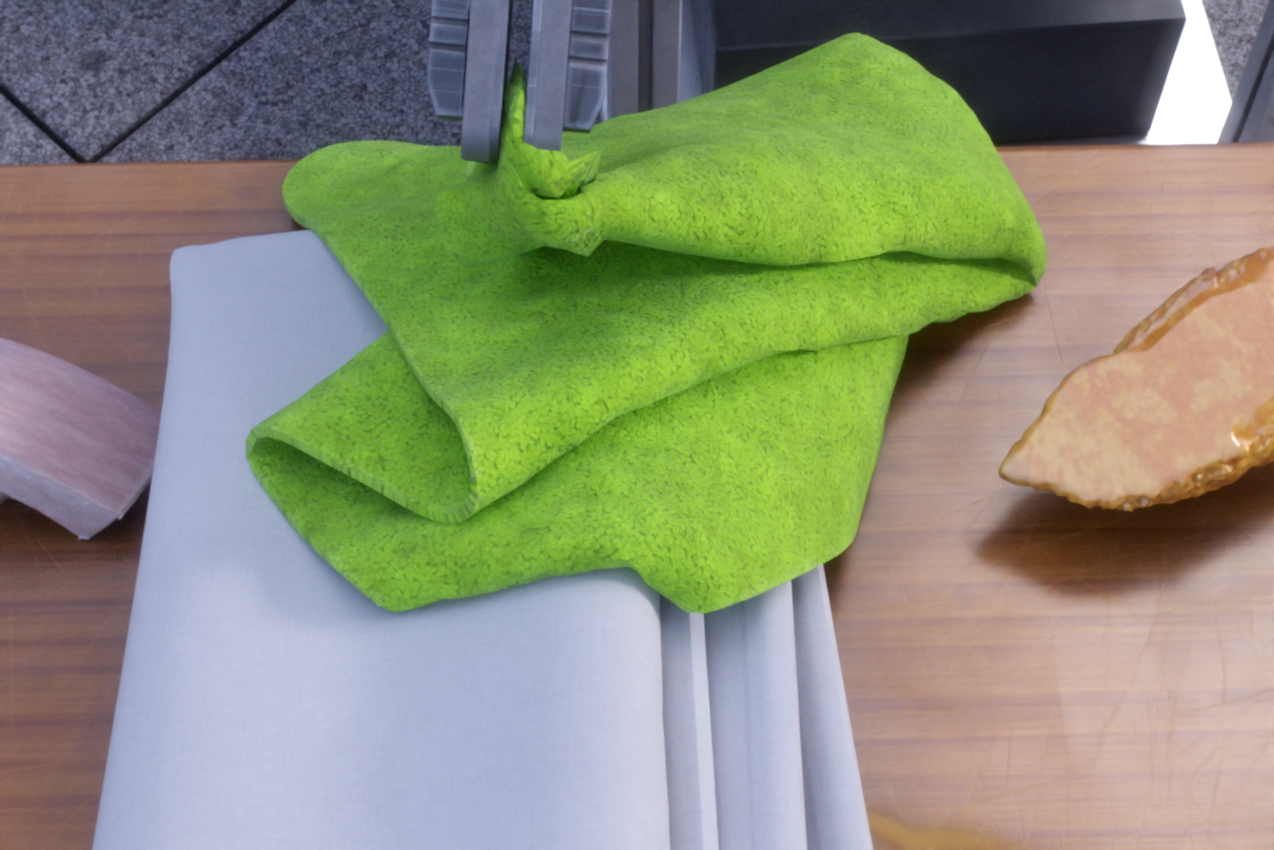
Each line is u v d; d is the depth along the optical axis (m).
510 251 0.353
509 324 0.365
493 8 0.324
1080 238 0.436
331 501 0.351
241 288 0.392
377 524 0.343
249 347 0.379
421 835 0.305
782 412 0.368
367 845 0.306
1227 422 0.380
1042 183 0.444
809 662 0.352
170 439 0.365
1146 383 0.386
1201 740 0.375
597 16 0.329
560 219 0.329
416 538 0.335
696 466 0.347
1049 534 0.398
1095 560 0.395
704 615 0.349
